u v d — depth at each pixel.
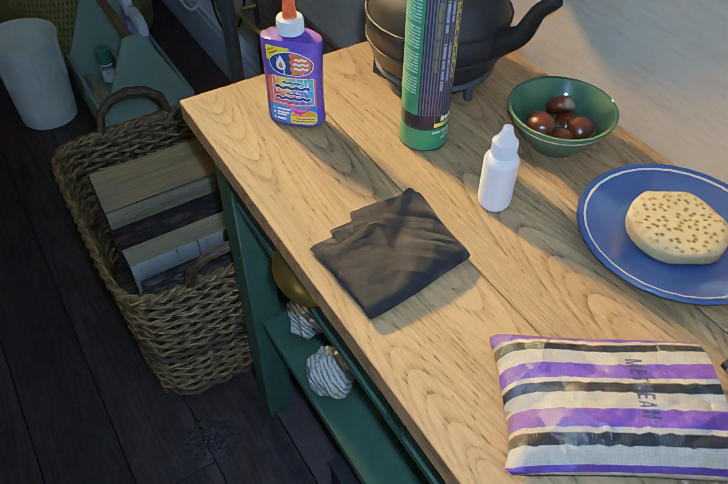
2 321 1.361
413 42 0.639
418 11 0.614
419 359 0.547
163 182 1.312
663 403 0.477
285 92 0.723
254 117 0.764
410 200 0.631
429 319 0.575
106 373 1.281
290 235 0.640
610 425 0.466
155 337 1.080
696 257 0.596
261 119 0.761
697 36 0.654
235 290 1.078
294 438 1.194
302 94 0.720
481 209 0.666
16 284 1.426
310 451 1.178
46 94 1.710
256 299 0.987
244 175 0.697
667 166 0.685
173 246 1.220
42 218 1.559
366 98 0.790
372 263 0.593
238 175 0.697
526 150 0.728
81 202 1.289
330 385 0.908
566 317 0.577
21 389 1.257
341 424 0.916
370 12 0.759
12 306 1.387
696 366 0.499
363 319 0.574
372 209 0.650
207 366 1.198
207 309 1.078
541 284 0.602
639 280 0.585
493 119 0.764
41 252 1.488
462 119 0.764
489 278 0.606
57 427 1.205
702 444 0.460
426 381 0.534
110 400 1.243
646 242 0.607
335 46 0.974
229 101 0.784
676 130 0.716
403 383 0.532
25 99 1.705
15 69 1.637
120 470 1.152
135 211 1.309
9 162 1.691
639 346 0.520
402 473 0.870
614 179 0.676
